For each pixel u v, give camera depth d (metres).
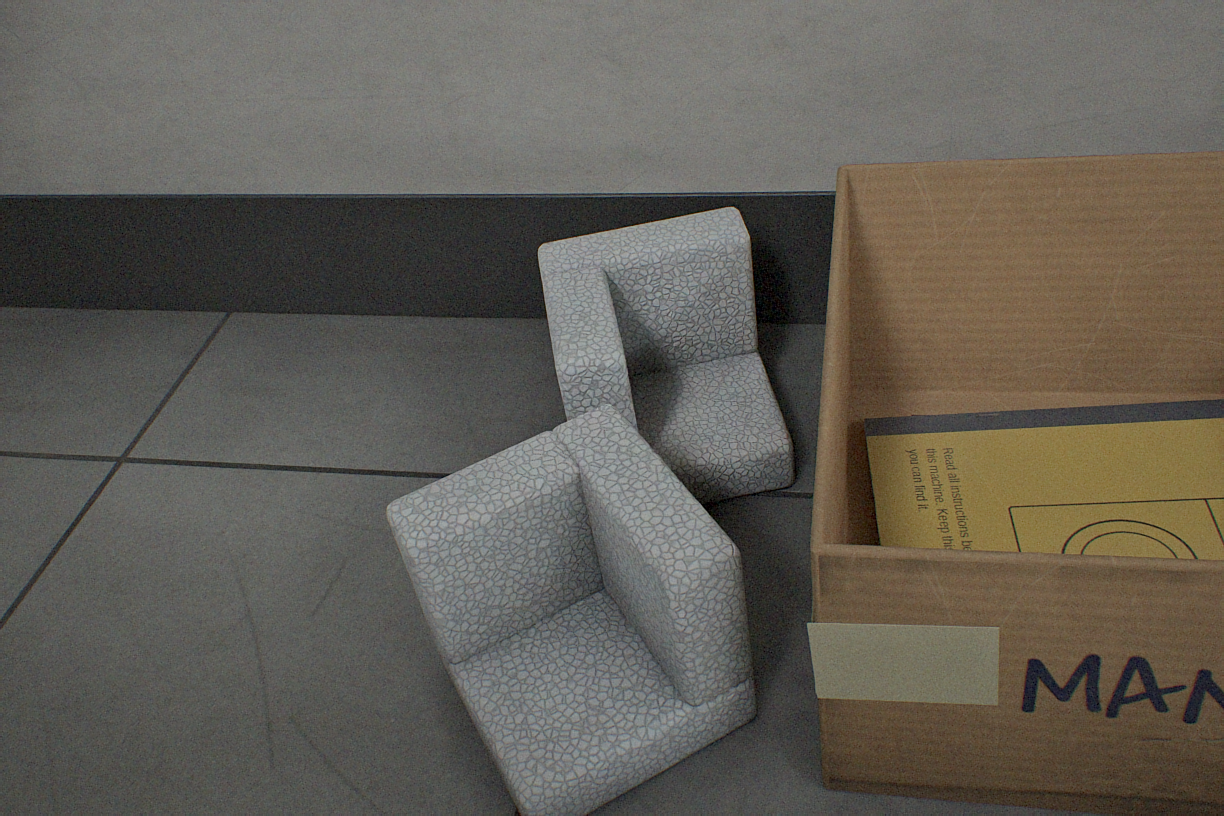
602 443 0.547
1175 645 0.430
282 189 0.806
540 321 0.829
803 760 0.546
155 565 0.698
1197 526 0.593
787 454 0.655
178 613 0.667
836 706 0.489
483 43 0.703
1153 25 0.619
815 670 0.475
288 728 0.598
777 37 0.663
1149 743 0.470
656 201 0.746
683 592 0.483
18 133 0.821
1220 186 0.595
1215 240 0.615
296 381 0.814
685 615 0.492
